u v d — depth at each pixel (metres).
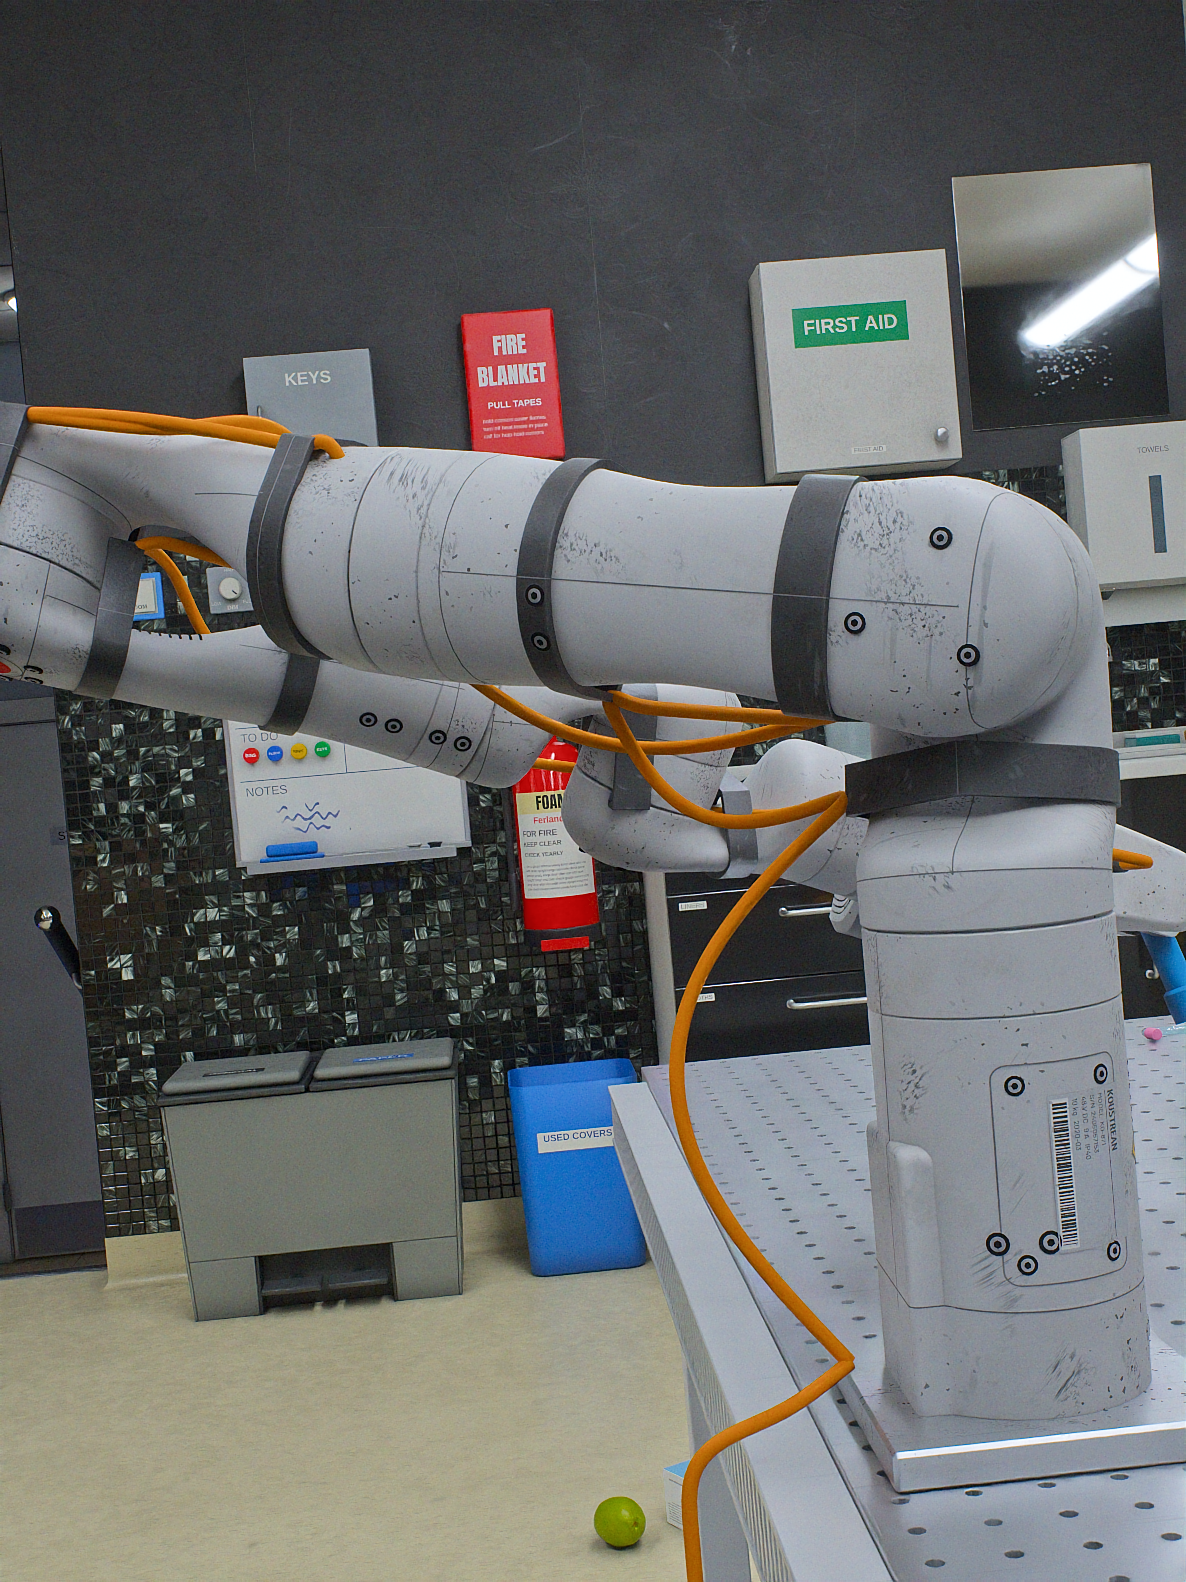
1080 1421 0.685
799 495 0.696
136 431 0.808
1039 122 3.929
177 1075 3.652
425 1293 3.620
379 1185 3.599
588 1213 3.687
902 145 3.915
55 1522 2.689
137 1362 3.384
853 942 3.439
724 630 0.705
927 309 3.777
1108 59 3.933
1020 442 3.943
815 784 0.967
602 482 0.736
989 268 3.926
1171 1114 1.224
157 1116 3.882
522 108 3.873
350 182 3.859
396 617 0.761
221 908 3.878
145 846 3.867
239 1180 3.583
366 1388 3.139
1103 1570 0.601
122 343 3.843
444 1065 3.594
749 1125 1.303
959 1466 0.671
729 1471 0.813
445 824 3.887
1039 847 0.689
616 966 3.923
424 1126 3.595
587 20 3.876
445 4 3.860
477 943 3.907
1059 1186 0.688
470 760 0.923
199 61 3.837
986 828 0.705
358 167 3.859
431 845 3.838
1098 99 3.934
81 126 3.829
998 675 0.668
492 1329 3.394
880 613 0.677
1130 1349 0.702
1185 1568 0.597
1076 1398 0.691
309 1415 3.034
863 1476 0.691
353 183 3.859
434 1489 2.687
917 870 0.696
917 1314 0.701
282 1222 3.594
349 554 0.764
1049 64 3.927
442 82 3.864
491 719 0.911
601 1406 2.959
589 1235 3.690
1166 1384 0.714
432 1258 3.615
